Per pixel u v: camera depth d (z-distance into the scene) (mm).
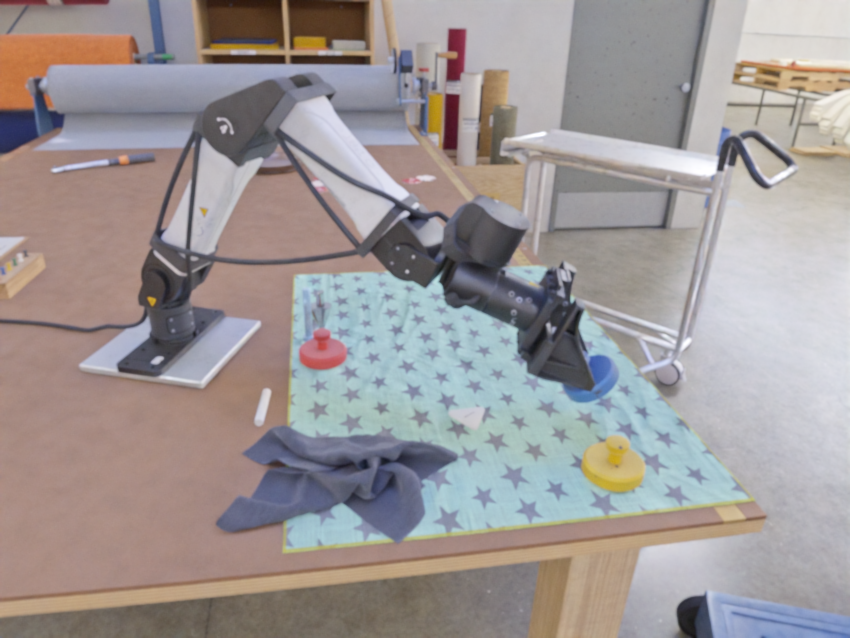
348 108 2558
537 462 733
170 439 753
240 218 1520
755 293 3464
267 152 770
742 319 3162
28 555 588
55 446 734
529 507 666
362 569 599
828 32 11029
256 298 1116
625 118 4077
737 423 2354
